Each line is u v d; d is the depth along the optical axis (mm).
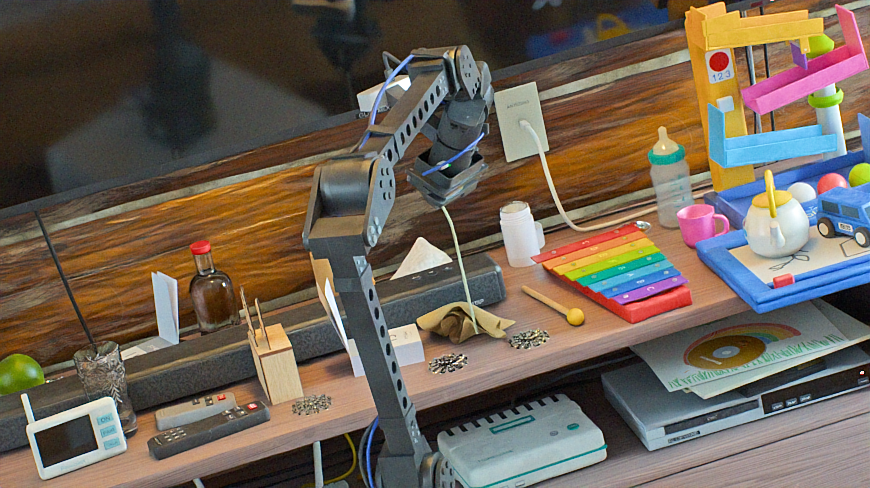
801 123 4066
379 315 3050
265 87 3644
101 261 3813
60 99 3556
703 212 3769
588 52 3780
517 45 3738
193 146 3651
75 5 3501
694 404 3703
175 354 3608
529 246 3810
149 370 3578
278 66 3635
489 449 3670
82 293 3818
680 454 3662
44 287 3797
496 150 3934
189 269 3853
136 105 3595
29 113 3551
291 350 3506
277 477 3863
